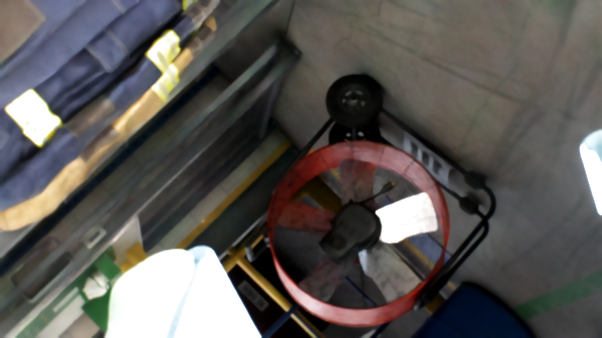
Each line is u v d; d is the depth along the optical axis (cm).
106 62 252.8
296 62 466.6
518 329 501.0
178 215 546.0
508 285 482.0
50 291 431.1
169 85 278.9
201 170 538.7
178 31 255.1
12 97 231.1
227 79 573.0
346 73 441.1
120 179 555.8
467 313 504.7
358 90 424.6
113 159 557.9
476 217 450.5
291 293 423.4
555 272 429.5
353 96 421.6
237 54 529.2
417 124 424.7
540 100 336.0
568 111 327.7
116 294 13.9
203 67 346.3
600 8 275.7
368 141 423.9
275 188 426.2
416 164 422.9
